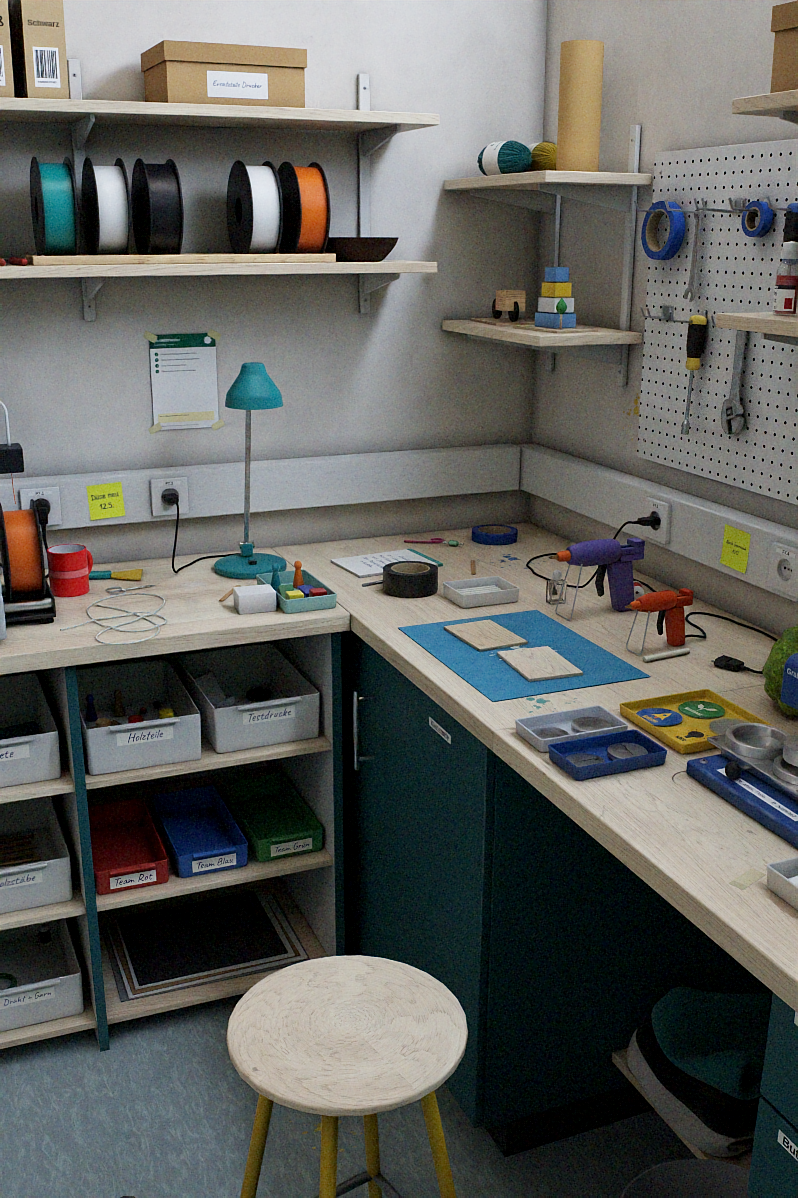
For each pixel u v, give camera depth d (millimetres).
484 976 1994
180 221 2313
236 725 2376
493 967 1991
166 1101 2283
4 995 2334
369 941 2522
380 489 2823
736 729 1659
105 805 2635
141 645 2178
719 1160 1898
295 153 2583
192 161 2505
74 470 2594
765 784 1556
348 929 2715
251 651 2711
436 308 2811
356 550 2786
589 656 2087
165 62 2226
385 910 2402
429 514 2959
